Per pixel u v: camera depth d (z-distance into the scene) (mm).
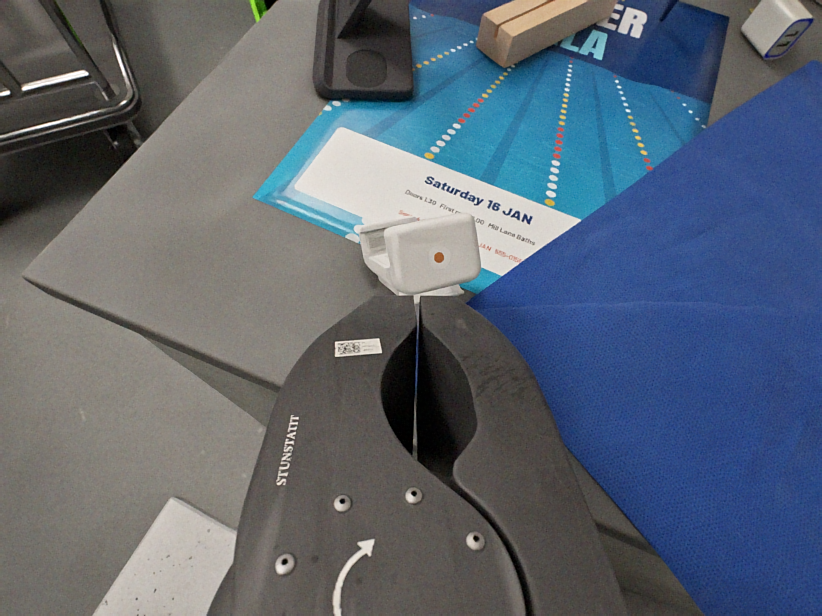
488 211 314
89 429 1046
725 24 431
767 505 236
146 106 1517
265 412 510
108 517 968
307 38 388
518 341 246
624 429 248
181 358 378
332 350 113
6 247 1248
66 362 1113
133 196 304
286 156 327
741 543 227
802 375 261
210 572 239
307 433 89
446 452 134
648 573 403
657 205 323
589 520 74
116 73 1161
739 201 329
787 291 296
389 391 116
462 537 72
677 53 407
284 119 344
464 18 413
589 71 388
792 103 383
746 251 309
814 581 220
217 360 257
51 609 891
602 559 69
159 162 318
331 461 83
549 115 361
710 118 371
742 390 254
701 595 222
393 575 67
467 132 348
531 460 84
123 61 1188
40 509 968
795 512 235
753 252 309
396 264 175
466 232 178
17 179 1353
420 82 370
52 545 939
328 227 301
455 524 73
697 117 370
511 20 370
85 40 1212
